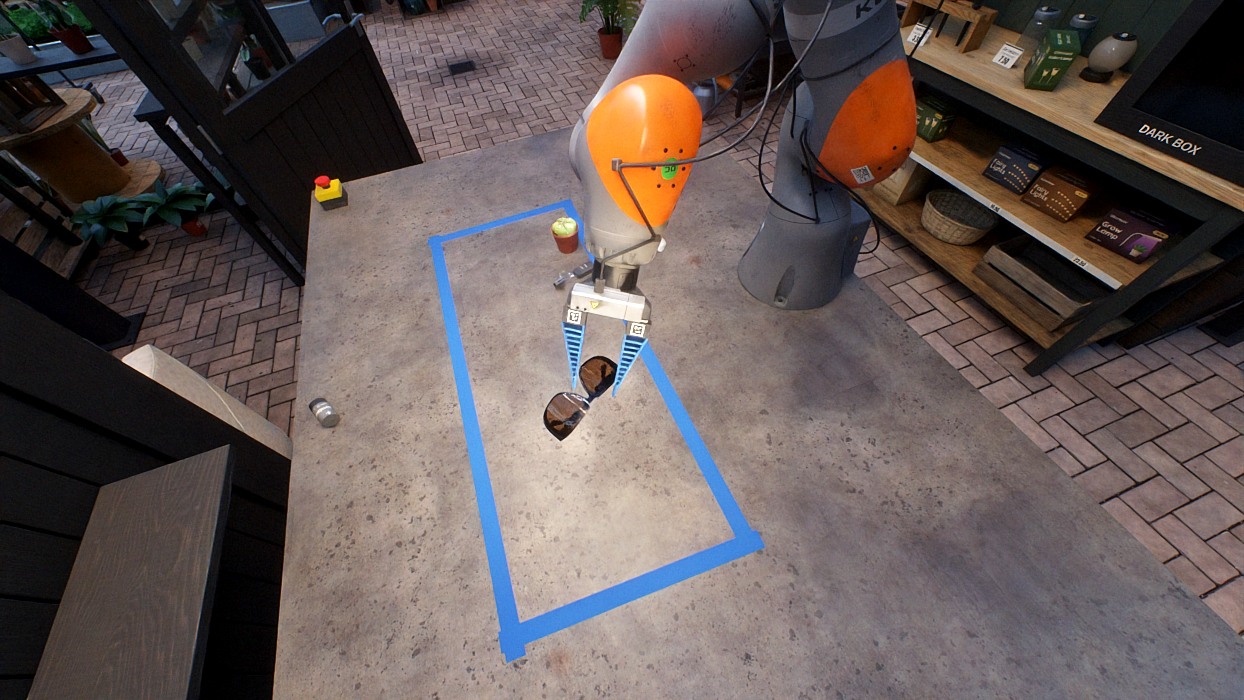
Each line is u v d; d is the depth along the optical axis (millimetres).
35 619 677
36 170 2910
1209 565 1423
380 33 4945
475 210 1298
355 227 1286
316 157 1983
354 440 868
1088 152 1466
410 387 935
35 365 778
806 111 735
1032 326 1823
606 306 532
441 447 846
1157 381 1816
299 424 898
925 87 2303
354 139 2193
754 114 3334
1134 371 1849
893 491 743
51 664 660
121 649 665
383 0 5680
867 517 721
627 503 760
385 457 841
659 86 442
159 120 1773
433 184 1396
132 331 2360
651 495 765
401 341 1013
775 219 903
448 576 709
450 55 4427
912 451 782
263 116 1714
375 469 828
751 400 863
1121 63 1521
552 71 4040
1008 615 631
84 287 2626
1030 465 754
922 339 922
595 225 521
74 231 2767
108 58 2164
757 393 871
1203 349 1892
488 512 766
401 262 1180
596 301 529
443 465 824
